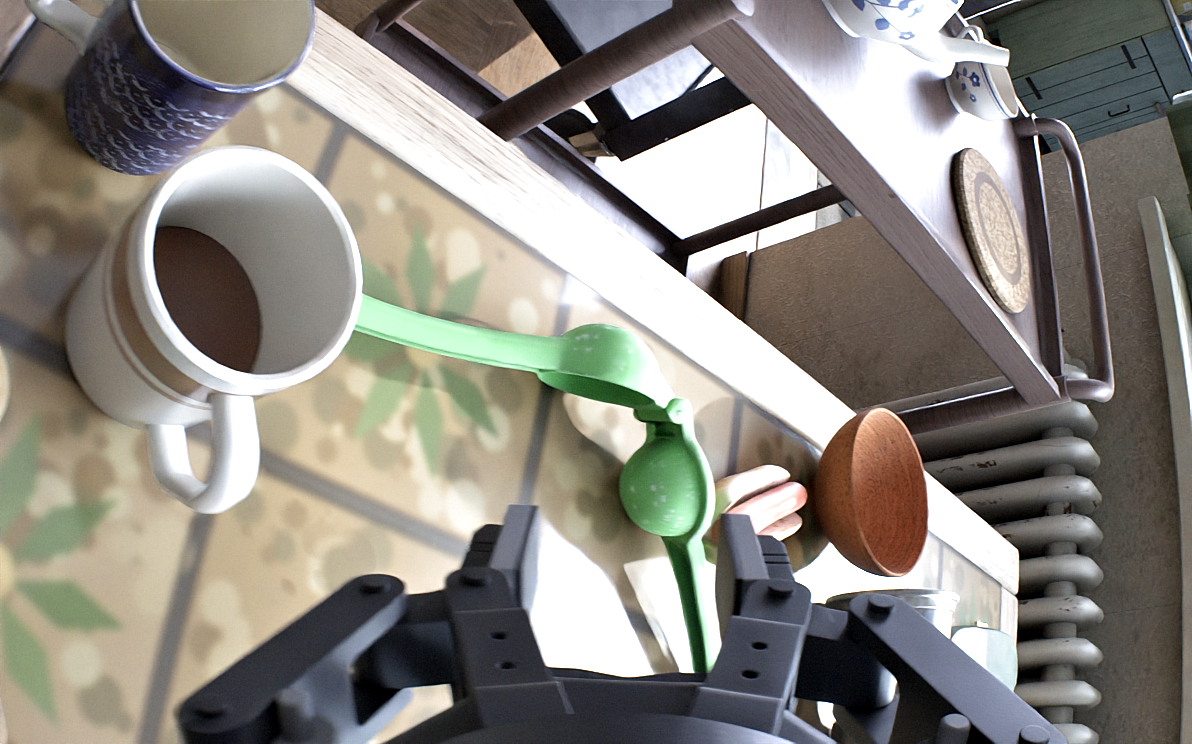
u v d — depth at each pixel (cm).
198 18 35.1
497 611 15.7
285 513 38.0
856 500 69.8
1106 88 356.0
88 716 29.7
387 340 43.6
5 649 28.0
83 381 31.5
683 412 49.8
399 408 43.4
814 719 62.3
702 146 189.1
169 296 32.7
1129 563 106.6
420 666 17.3
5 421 29.8
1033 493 106.2
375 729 16.5
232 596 35.4
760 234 197.0
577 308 53.4
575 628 48.4
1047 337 100.6
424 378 44.8
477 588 17.5
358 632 15.7
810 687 17.3
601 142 144.6
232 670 14.0
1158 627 100.1
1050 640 96.9
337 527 39.7
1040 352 99.6
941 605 59.8
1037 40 366.3
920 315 147.7
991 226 91.7
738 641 14.9
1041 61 360.5
